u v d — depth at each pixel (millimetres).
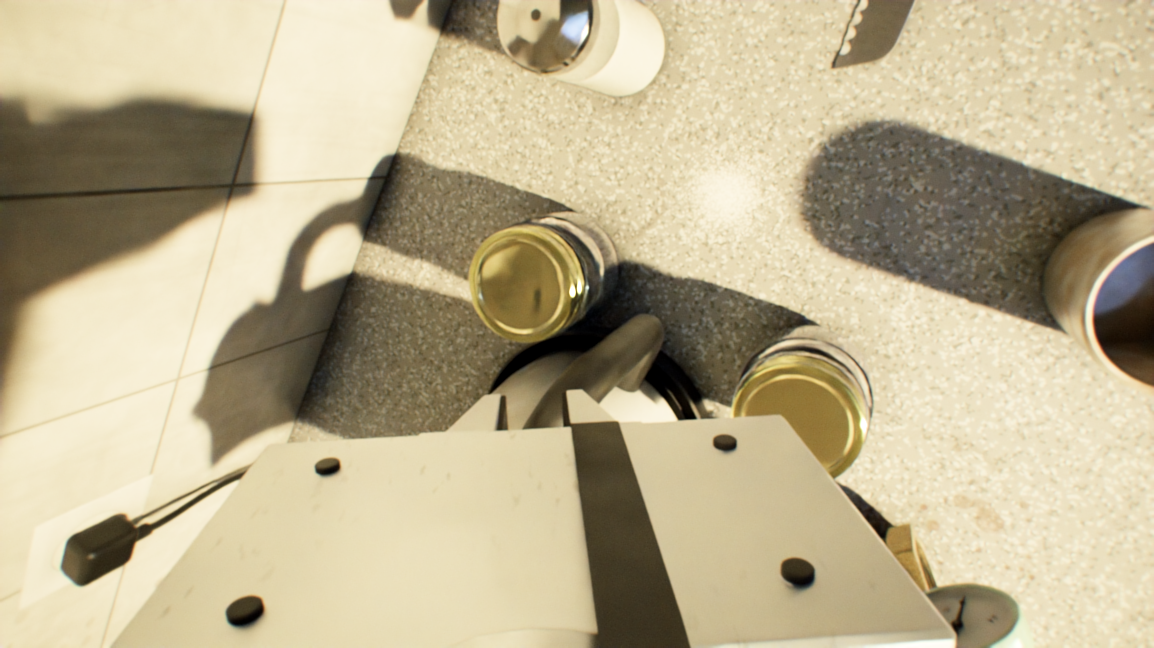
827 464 388
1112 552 431
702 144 469
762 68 445
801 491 154
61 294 368
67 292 371
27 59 292
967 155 414
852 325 458
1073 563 440
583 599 123
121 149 351
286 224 491
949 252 428
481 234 545
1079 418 422
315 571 133
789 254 463
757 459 169
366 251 589
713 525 143
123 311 410
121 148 351
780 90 444
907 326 446
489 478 164
